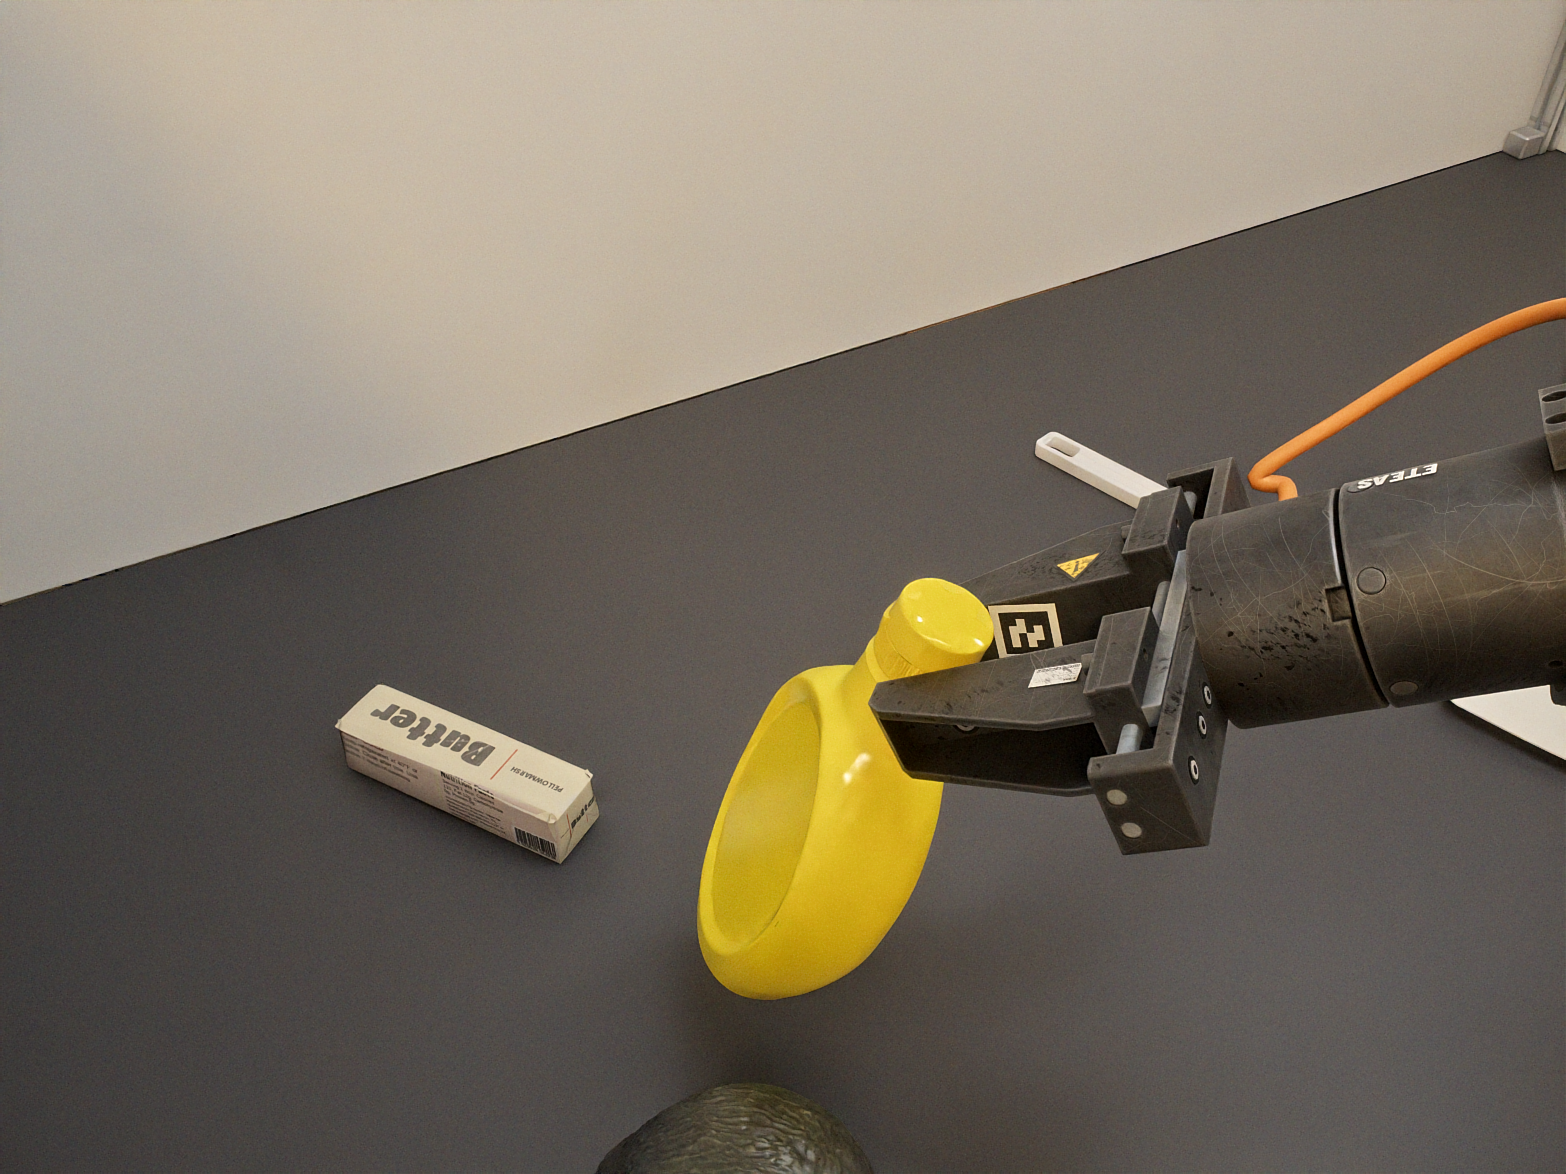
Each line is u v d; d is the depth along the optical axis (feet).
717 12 2.373
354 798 2.069
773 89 2.512
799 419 2.782
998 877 1.946
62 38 1.943
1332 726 2.148
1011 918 1.895
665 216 2.562
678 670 2.259
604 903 1.923
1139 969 1.834
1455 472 1.073
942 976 1.830
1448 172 3.545
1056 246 3.078
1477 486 1.050
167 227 2.158
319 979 1.841
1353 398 2.806
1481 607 1.031
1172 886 1.931
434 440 2.615
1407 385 1.329
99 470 2.341
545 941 1.879
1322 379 2.859
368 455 2.567
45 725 2.190
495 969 1.848
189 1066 1.752
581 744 2.142
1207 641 1.134
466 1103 1.708
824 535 2.510
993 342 2.985
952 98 2.709
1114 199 3.076
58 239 2.095
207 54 2.040
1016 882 1.939
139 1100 1.719
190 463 2.411
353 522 2.557
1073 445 2.656
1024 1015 1.786
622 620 2.350
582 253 2.526
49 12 1.918
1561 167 3.552
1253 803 2.038
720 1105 1.465
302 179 2.211
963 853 1.977
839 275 2.837
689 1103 1.492
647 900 1.926
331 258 2.310
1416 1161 1.639
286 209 2.228
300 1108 1.707
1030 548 2.474
